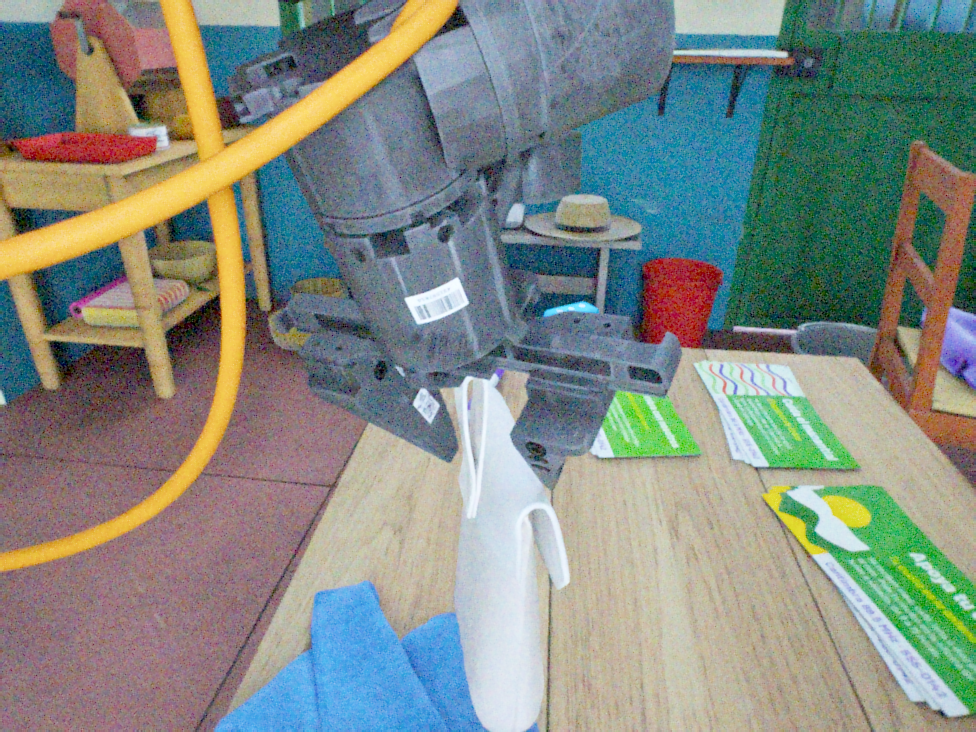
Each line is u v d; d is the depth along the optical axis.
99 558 1.515
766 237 2.563
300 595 0.469
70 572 1.475
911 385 1.318
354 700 0.378
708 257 2.611
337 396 0.278
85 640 1.314
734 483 0.593
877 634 0.444
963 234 1.159
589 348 0.232
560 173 0.273
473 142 0.188
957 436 1.310
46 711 1.178
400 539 0.522
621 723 0.386
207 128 0.165
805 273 2.611
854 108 2.335
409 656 0.415
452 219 0.203
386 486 0.581
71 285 2.351
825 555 0.509
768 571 0.497
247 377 2.300
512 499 0.289
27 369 2.185
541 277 2.535
